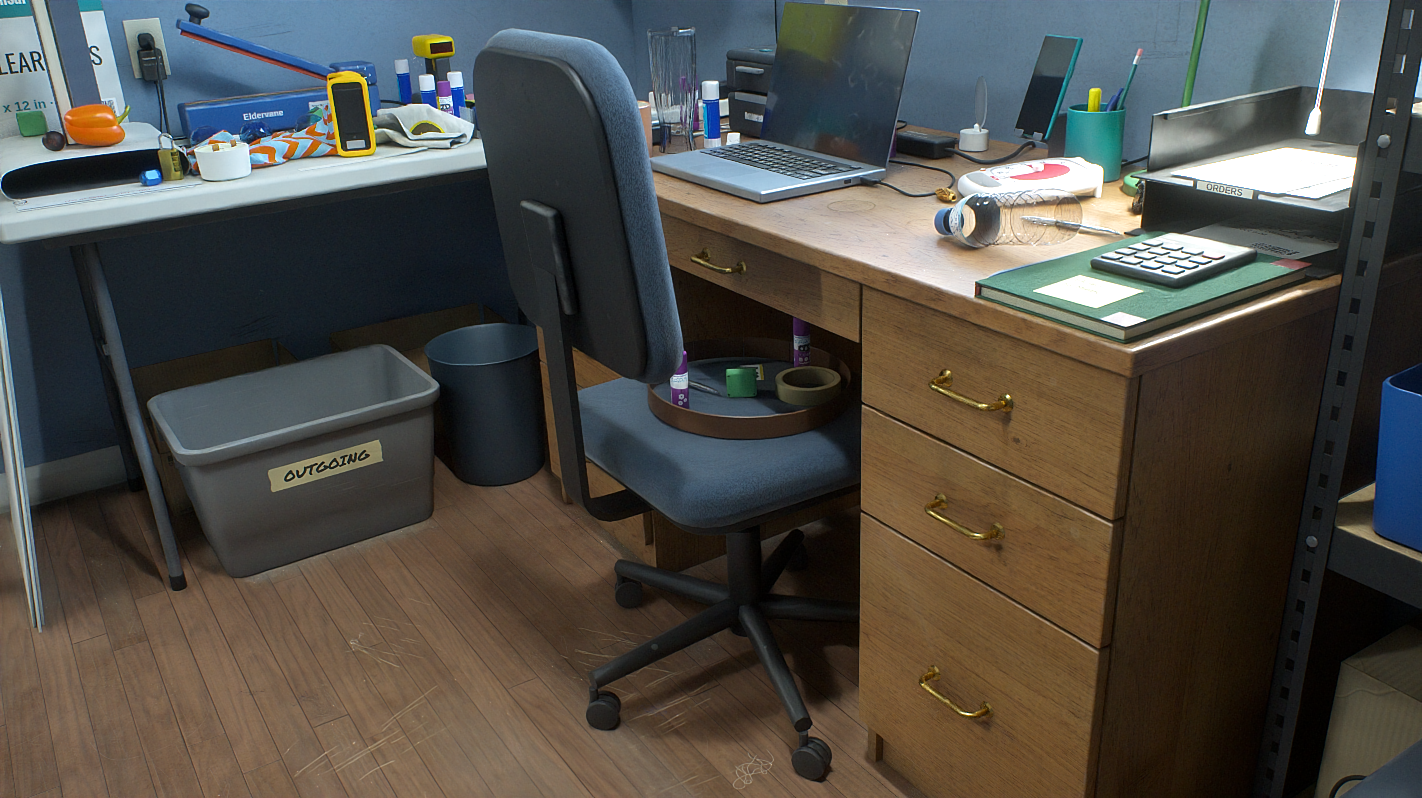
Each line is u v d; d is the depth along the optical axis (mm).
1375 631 1572
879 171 1740
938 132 2084
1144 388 1113
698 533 1544
